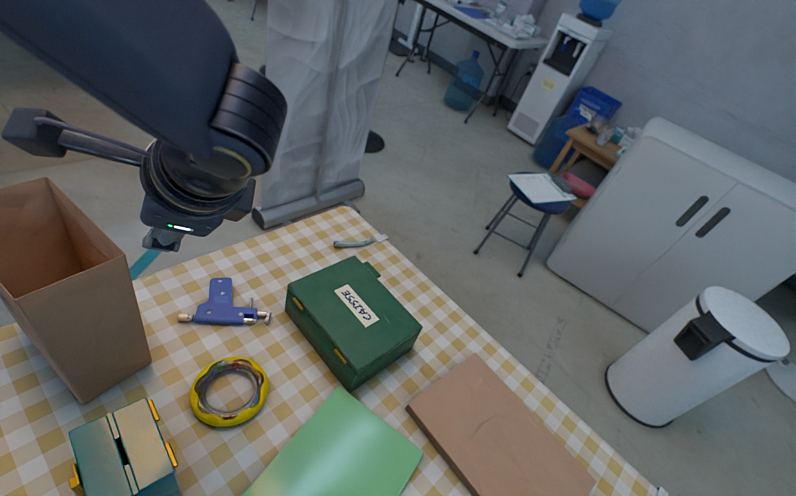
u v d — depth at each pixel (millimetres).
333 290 696
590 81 3376
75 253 577
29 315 396
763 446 1799
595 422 1635
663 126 1852
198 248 1693
